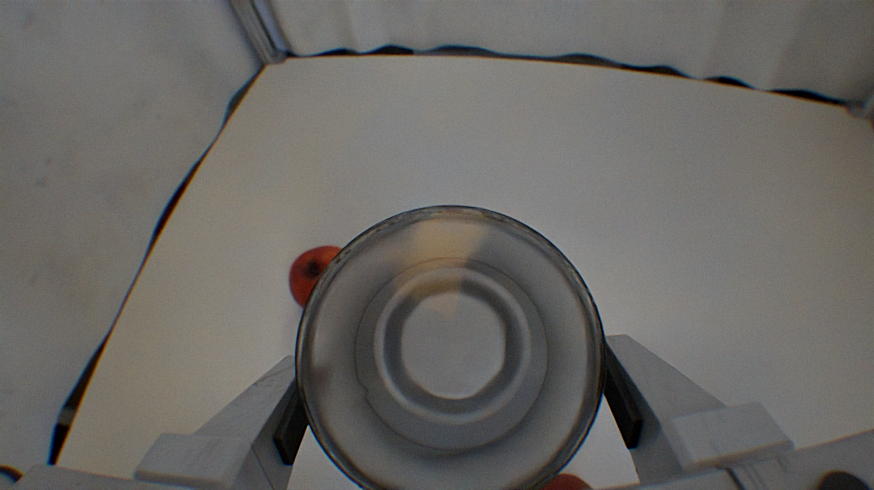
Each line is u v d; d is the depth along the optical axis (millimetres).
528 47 587
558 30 552
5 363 345
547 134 517
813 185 425
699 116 501
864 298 349
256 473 64
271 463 71
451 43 636
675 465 54
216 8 566
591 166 483
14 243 338
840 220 397
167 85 506
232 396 405
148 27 457
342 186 522
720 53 498
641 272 410
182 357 435
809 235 396
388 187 510
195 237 520
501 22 560
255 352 427
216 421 72
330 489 349
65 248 399
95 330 448
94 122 423
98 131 431
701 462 51
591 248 432
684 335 371
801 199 419
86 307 431
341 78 636
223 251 501
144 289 491
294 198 525
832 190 418
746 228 414
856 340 332
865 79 443
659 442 60
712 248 409
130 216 495
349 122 579
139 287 494
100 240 445
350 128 573
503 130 530
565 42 571
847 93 472
